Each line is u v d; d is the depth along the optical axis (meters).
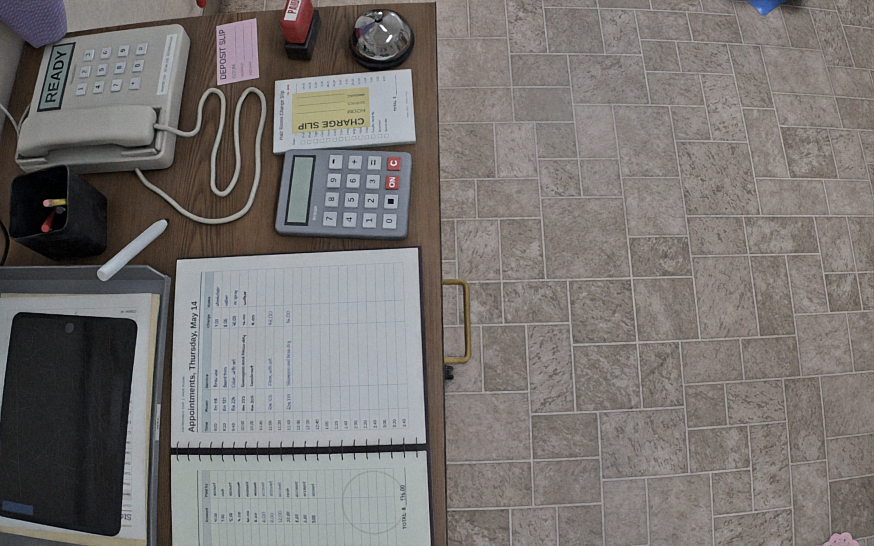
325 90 0.784
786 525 1.345
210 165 0.769
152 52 0.770
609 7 1.696
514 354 1.457
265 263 0.724
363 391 0.687
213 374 0.692
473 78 1.638
